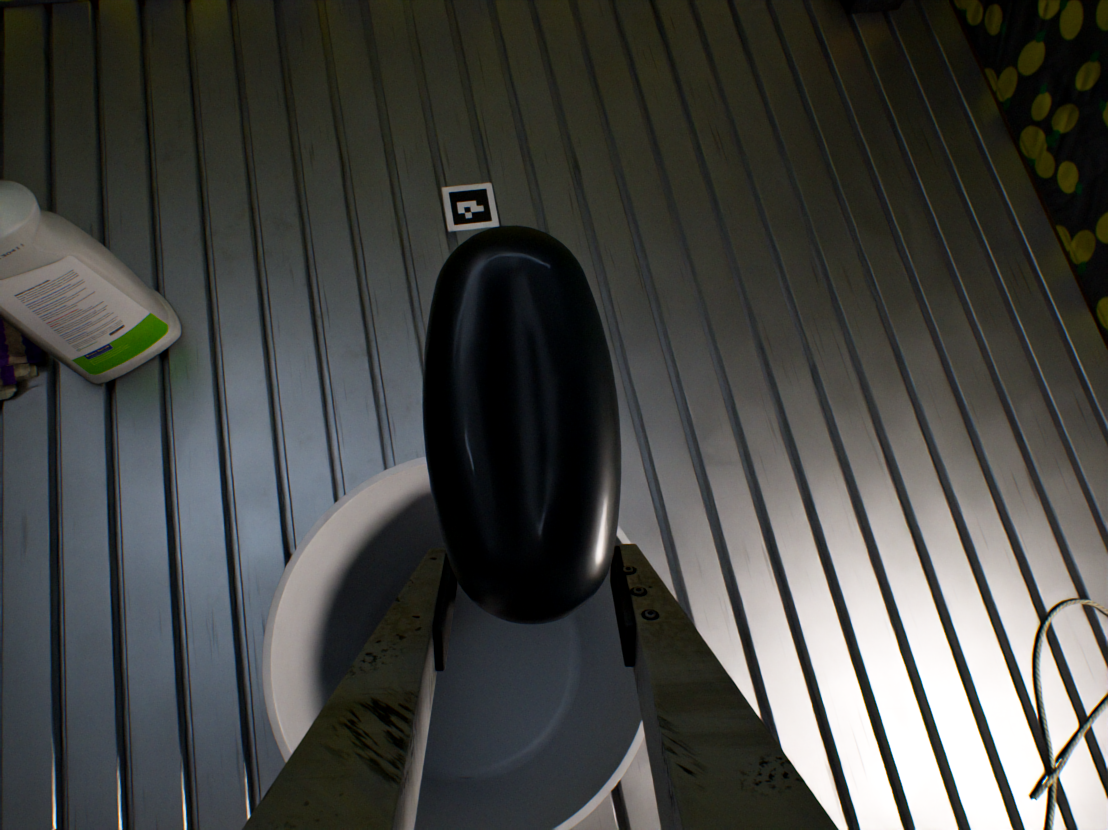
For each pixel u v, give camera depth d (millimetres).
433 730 646
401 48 875
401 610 168
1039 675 713
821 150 898
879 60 937
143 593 667
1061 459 790
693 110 886
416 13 893
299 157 832
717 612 708
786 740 679
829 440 773
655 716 140
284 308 763
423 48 878
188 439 713
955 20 969
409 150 834
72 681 641
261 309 768
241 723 643
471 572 157
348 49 868
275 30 868
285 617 449
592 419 162
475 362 164
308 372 744
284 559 687
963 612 730
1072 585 749
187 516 691
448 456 161
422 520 588
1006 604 737
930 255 854
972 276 851
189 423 718
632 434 755
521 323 166
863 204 867
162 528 686
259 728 643
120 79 828
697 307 808
